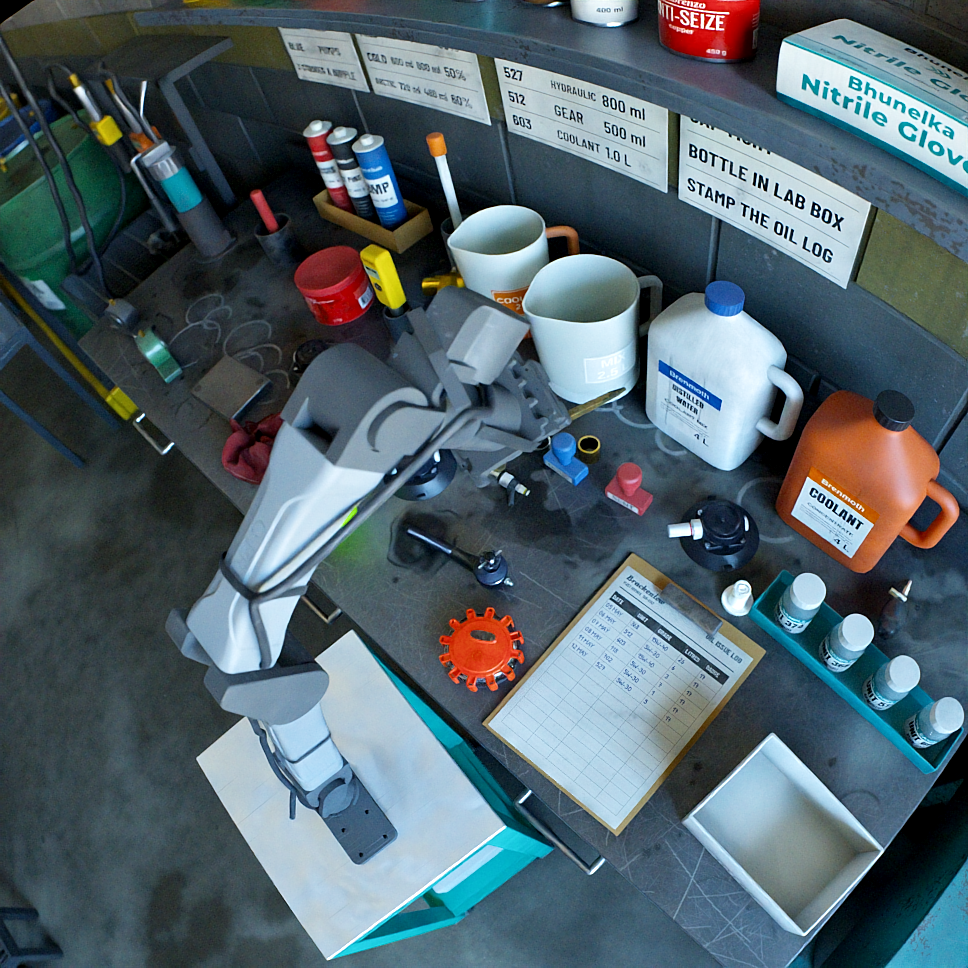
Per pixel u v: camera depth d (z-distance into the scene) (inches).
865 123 14.76
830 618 35.94
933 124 13.01
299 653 23.04
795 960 59.36
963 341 25.78
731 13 14.95
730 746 35.55
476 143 38.49
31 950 68.30
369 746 37.67
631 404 41.43
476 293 18.40
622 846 35.03
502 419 21.28
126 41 48.97
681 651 36.96
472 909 68.16
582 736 36.54
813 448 30.80
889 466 28.59
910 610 35.92
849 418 29.05
